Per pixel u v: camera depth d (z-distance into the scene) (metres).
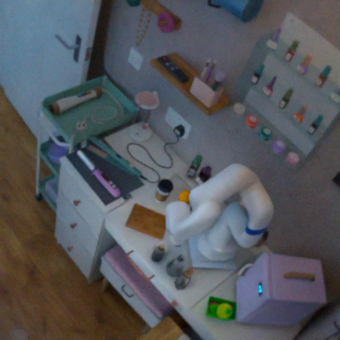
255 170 1.656
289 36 1.279
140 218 1.671
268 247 1.780
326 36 1.182
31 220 2.384
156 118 1.986
